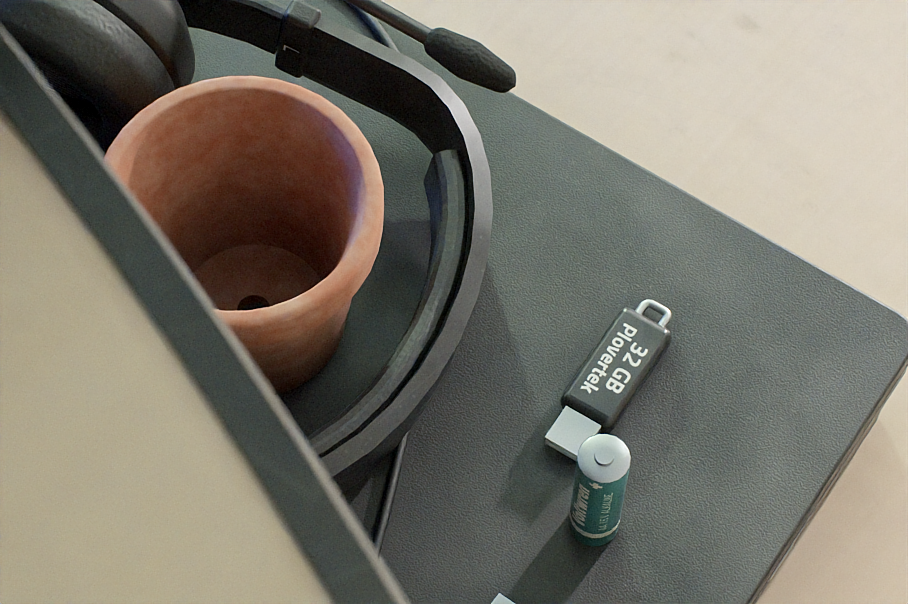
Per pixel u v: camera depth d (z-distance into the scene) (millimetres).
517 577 727
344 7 813
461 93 799
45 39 717
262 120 719
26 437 204
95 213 212
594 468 689
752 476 742
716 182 843
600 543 729
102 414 205
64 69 721
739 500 738
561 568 728
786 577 781
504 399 752
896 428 804
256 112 718
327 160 717
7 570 199
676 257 774
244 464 203
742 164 846
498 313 764
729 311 766
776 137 851
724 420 749
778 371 757
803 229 835
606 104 856
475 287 732
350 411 714
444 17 871
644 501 738
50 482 202
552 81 860
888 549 785
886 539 787
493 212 780
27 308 209
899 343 761
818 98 858
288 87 712
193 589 198
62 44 717
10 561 199
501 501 737
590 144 791
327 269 753
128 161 705
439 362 721
